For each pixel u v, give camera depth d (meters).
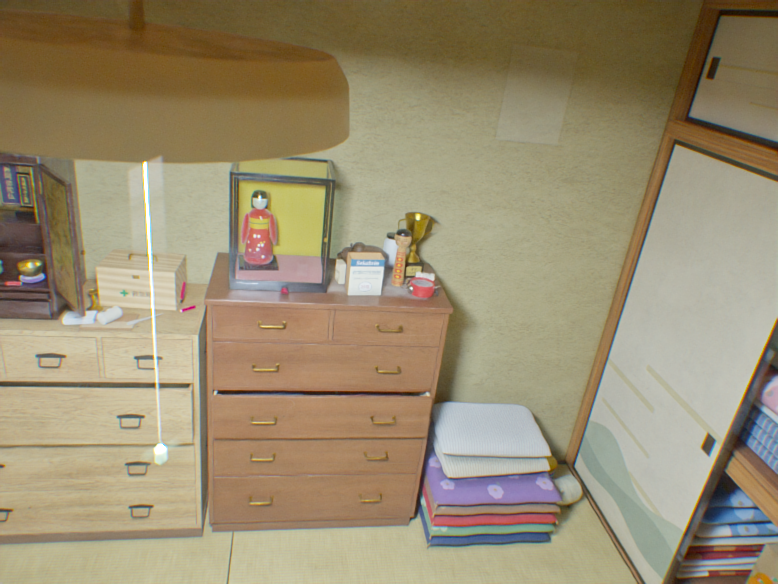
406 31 2.335
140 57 0.445
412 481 2.729
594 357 3.168
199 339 2.290
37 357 2.184
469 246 2.776
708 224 2.398
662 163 2.695
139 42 0.502
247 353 2.314
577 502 3.153
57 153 0.442
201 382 2.412
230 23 2.229
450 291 2.863
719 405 2.299
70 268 1.989
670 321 2.603
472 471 2.711
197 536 2.664
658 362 2.673
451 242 2.753
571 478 3.084
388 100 2.436
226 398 2.339
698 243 2.451
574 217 2.795
